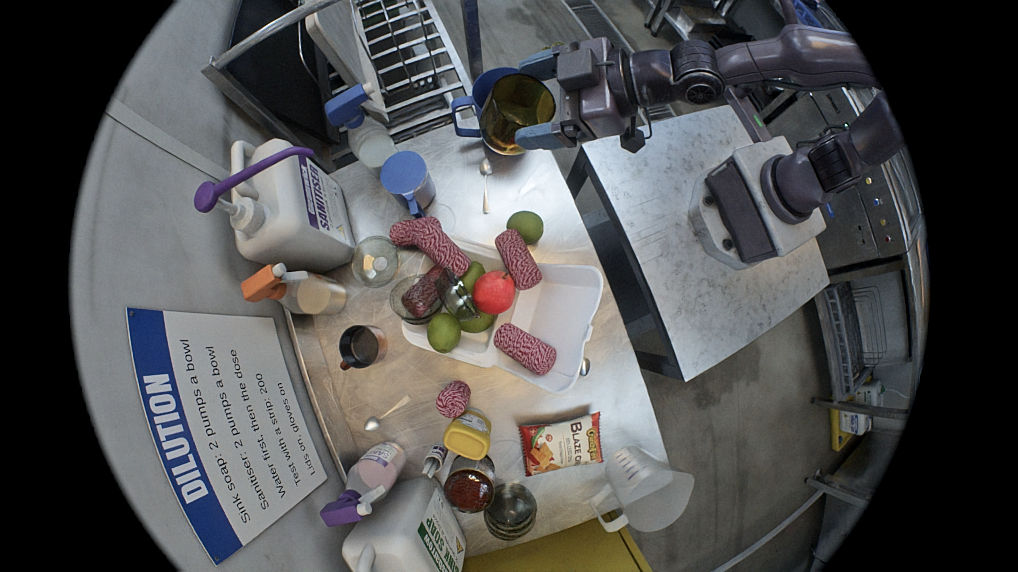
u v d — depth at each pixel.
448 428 0.467
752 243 0.518
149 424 0.198
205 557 0.173
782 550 1.245
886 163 0.612
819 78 0.155
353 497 0.401
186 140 0.361
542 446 0.544
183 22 0.294
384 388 0.611
